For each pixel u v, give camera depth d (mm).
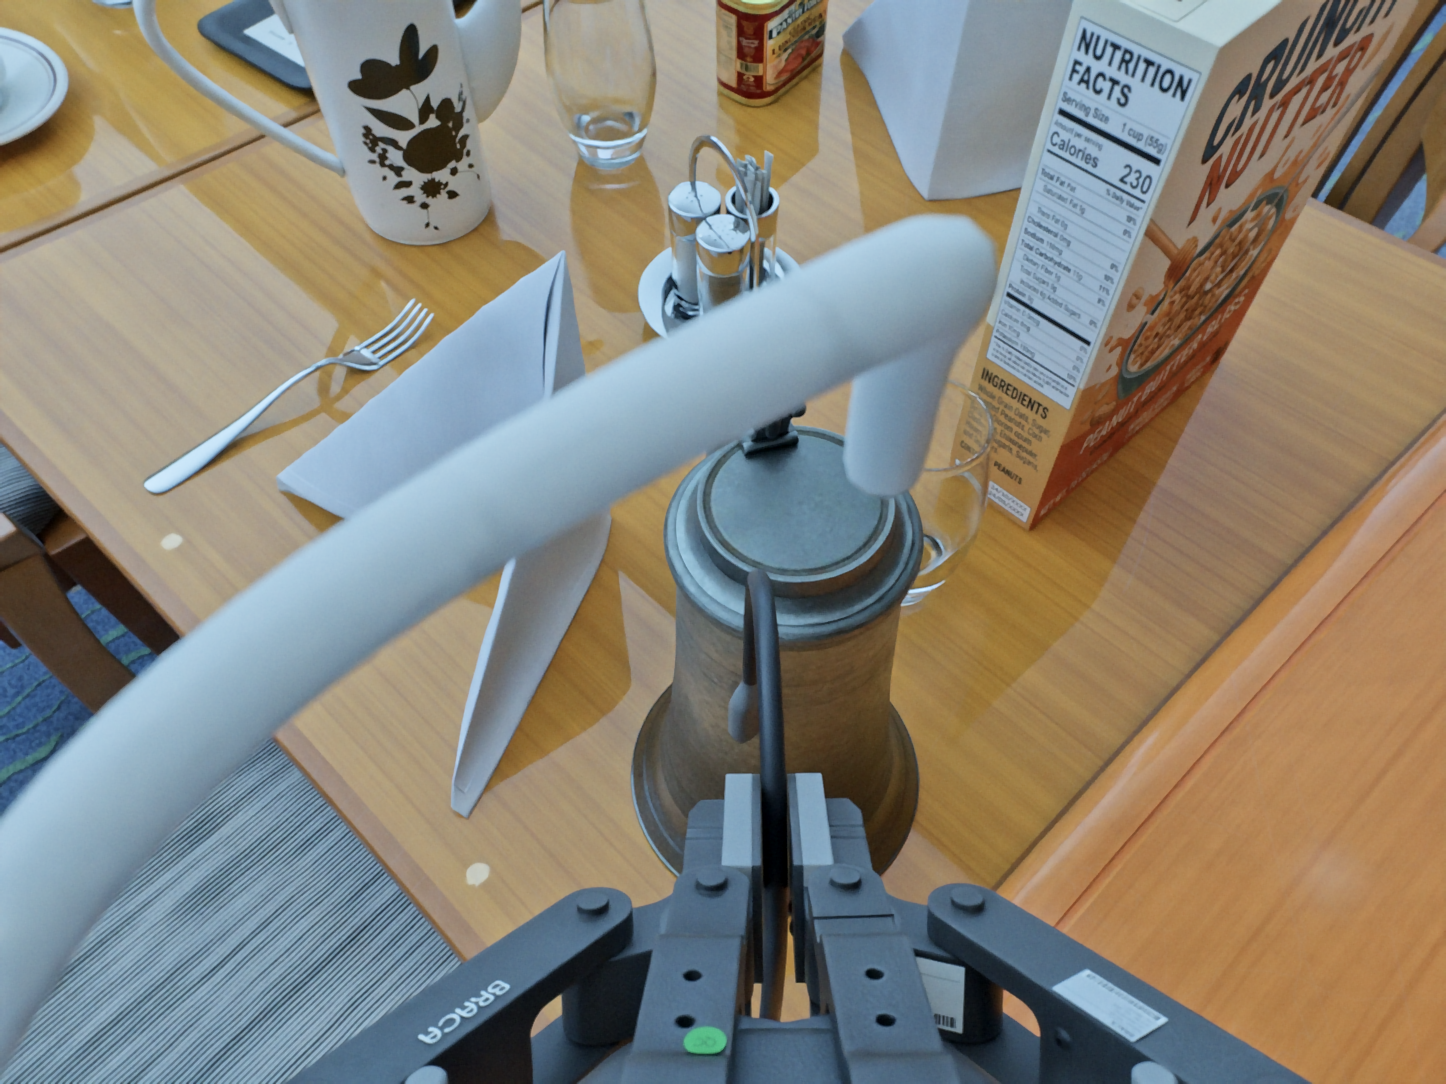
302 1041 769
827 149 890
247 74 928
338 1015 777
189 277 800
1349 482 708
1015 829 581
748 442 411
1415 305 793
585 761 599
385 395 619
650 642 640
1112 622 651
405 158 762
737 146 891
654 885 563
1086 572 670
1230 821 464
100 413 730
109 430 723
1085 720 616
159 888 825
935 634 645
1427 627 516
